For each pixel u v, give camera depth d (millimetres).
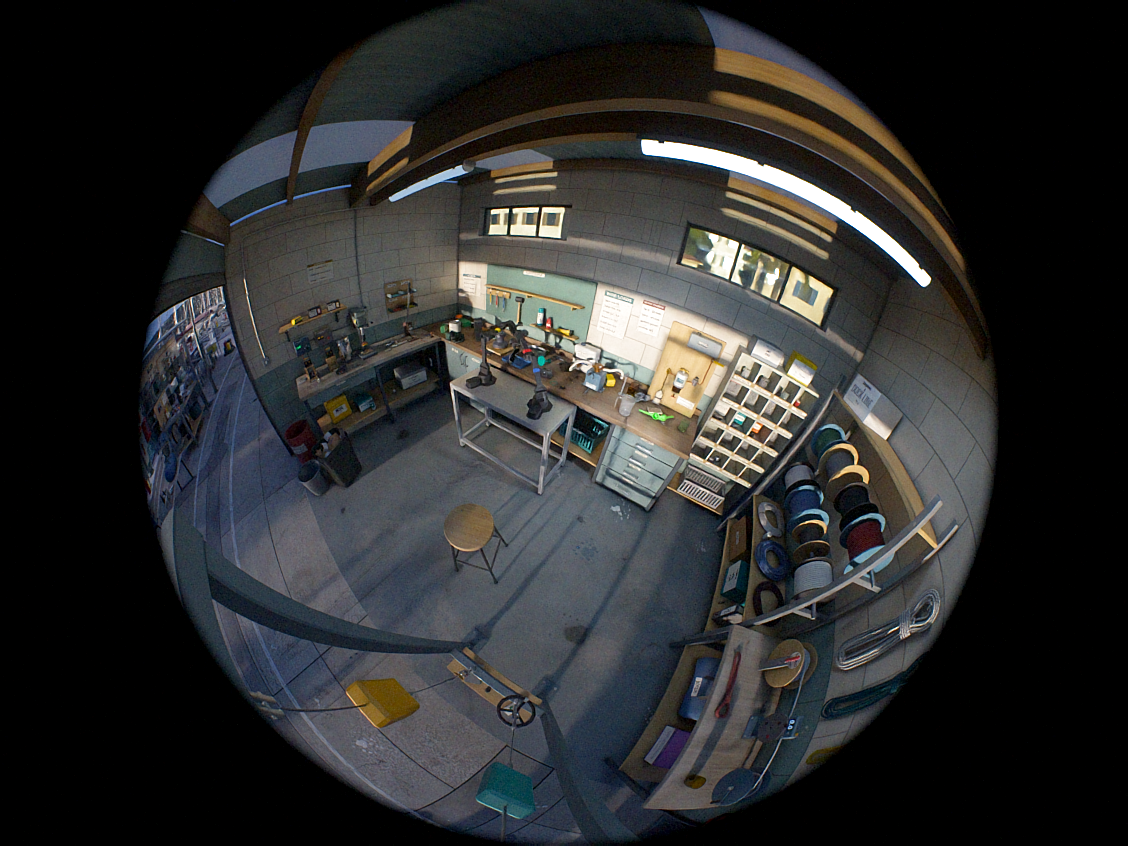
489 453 2427
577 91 332
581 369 2478
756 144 327
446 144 624
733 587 1290
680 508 2376
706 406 2133
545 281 2395
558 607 1500
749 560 1513
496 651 1161
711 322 1769
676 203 1411
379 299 2240
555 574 1711
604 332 2362
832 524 934
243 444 1558
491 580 1581
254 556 819
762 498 1699
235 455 1372
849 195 224
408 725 516
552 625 1383
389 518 1752
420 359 3176
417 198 1884
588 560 1843
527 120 488
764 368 1659
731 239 1395
